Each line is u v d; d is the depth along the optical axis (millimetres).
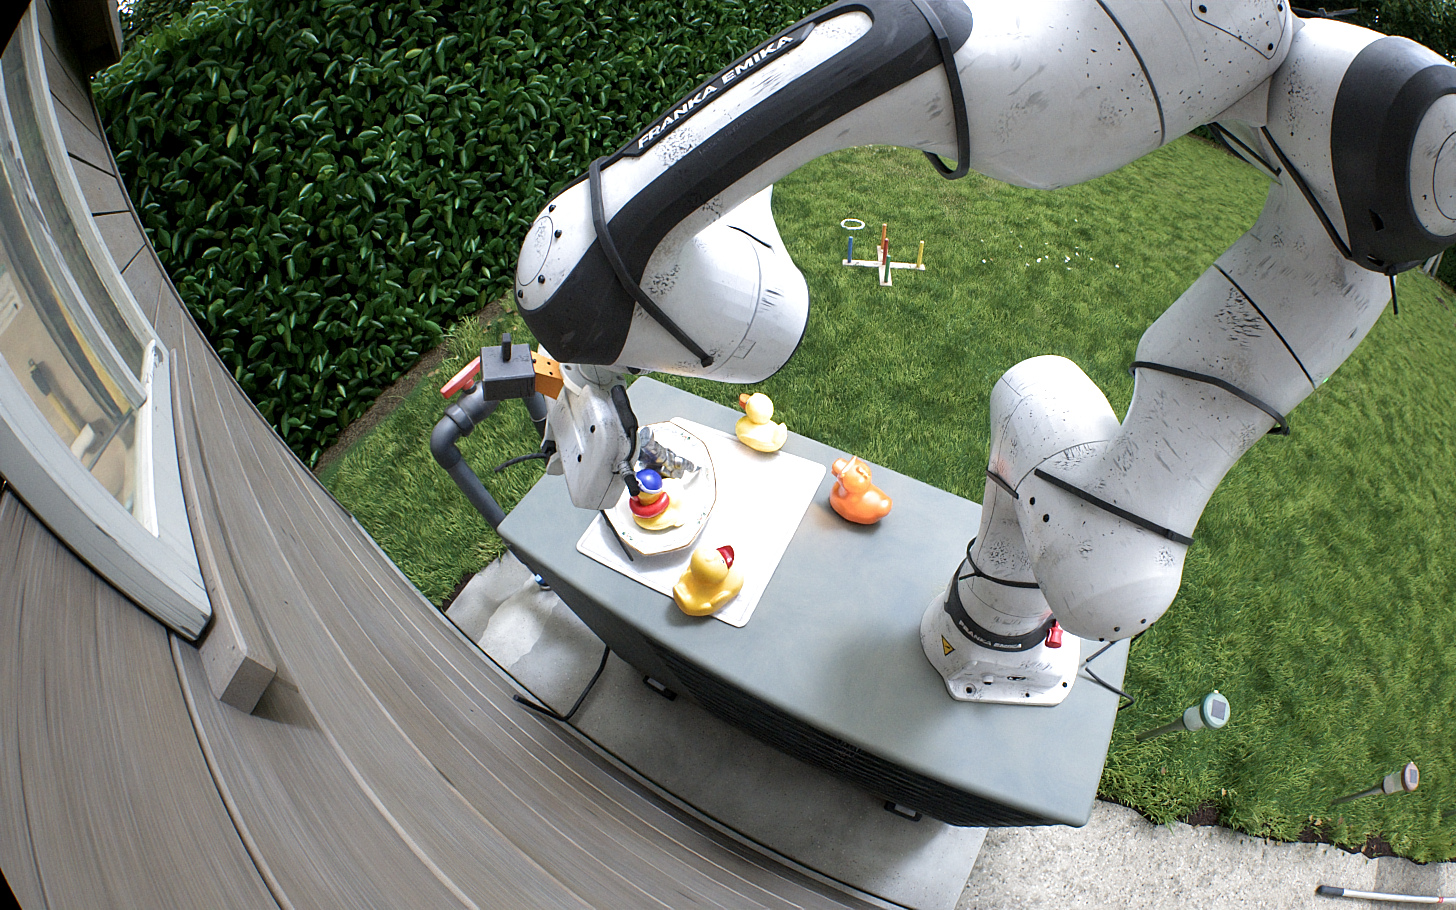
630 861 404
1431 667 1079
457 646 1067
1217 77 136
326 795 139
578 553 704
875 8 143
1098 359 2176
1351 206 135
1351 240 149
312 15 810
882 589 688
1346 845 788
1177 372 266
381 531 1500
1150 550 284
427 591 1357
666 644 632
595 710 1195
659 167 181
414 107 1496
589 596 668
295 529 536
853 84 151
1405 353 2707
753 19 3193
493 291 2419
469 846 213
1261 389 235
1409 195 100
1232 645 1318
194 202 736
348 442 1774
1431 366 2752
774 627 650
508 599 1375
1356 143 110
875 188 3312
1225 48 124
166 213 653
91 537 59
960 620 528
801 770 1134
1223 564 1515
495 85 1852
